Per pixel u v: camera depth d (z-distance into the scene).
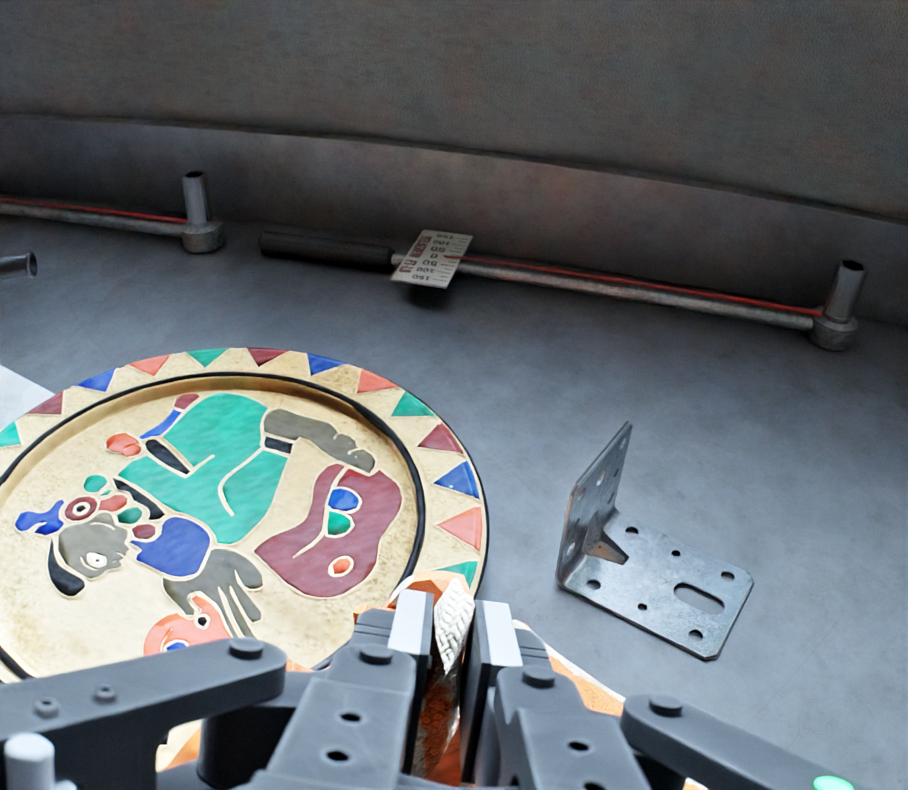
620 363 0.552
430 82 0.624
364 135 0.667
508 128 0.633
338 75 0.638
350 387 0.478
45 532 0.378
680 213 0.612
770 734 0.323
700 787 0.268
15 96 0.721
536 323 0.589
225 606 0.351
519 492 0.444
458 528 0.388
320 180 0.672
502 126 0.633
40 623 0.334
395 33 0.606
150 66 0.670
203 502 0.404
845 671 0.349
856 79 0.537
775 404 0.521
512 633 0.135
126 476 0.416
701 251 0.627
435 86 0.626
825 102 0.554
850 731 0.322
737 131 0.587
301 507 0.407
